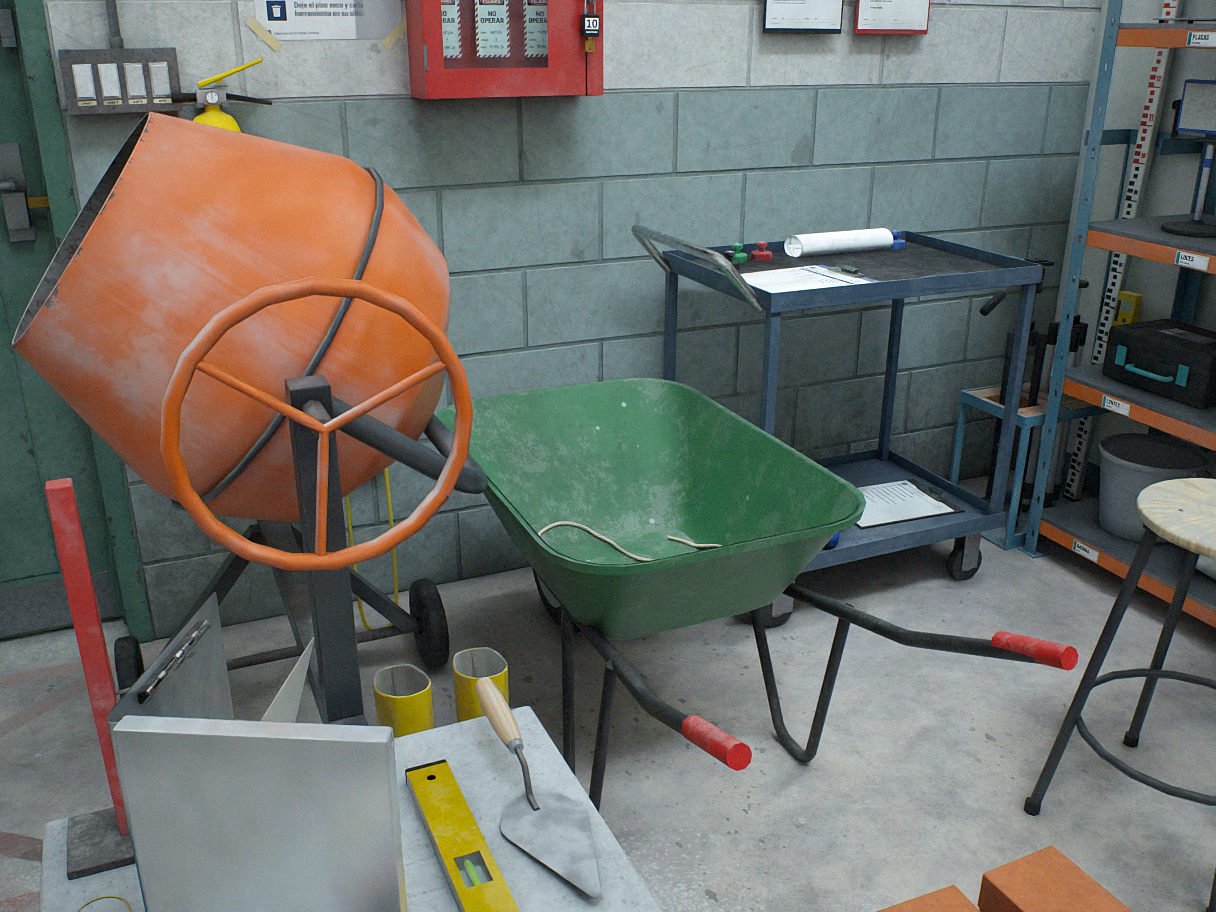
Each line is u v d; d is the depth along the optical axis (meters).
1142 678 2.364
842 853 1.864
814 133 2.767
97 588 2.545
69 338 1.371
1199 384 2.459
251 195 1.405
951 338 3.191
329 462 1.342
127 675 2.080
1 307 2.256
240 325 1.369
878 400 3.158
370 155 2.337
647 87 2.540
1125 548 2.696
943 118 2.911
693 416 2.396
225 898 0.935
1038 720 2.222
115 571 2.531
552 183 2.530
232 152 1.444
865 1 2.656
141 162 1.366
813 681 2.361
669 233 2.695
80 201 2.137
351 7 2.217
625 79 2.511
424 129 2.364
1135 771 1.744
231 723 0.890
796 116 2.727
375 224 1.469
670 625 1.867
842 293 2.273
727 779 2.052
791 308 2.233
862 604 2.678
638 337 2.765
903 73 2.811
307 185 1.457
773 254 2.723
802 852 1.867
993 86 2.945
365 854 0.908
